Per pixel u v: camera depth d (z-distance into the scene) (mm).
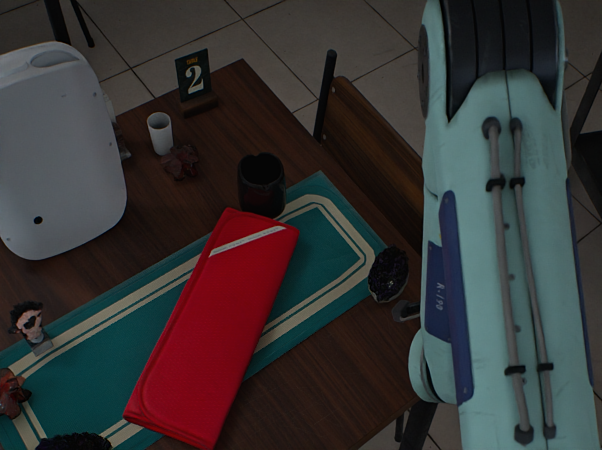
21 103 921
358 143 1351
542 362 414
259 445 1022
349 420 1056
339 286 1172
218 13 2688
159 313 1110
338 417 1057
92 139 1031
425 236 648
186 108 1310
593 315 2170
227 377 1036
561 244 436
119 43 2547
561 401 416
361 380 1092
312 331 1123
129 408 1004
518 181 425
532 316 422
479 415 434
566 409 416
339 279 1179
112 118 1199
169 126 1236
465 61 440
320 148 1326
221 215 1222
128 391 1039
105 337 1079
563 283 430
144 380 1016
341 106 1350
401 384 1096
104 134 1046
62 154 1014
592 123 2605
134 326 1094
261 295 1109
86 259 1148
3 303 1092
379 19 2773
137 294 1123
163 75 2490
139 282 1134
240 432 1028
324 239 1217
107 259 1153
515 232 428
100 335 1080
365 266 1198
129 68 2489
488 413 429
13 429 992
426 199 610
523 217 424
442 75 448
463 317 444
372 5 2812
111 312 1102
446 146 459
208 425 998
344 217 1246
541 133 438
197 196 1238
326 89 1368
